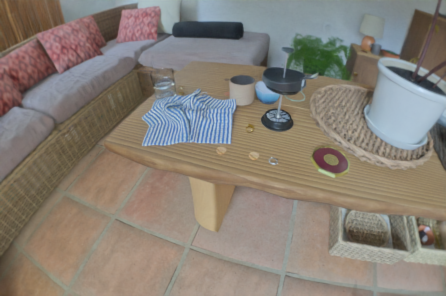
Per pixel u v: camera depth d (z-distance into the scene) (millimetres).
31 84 1200
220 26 1568
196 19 2082
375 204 412
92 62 1455
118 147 558
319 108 647
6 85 961
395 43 1578
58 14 1433
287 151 531
